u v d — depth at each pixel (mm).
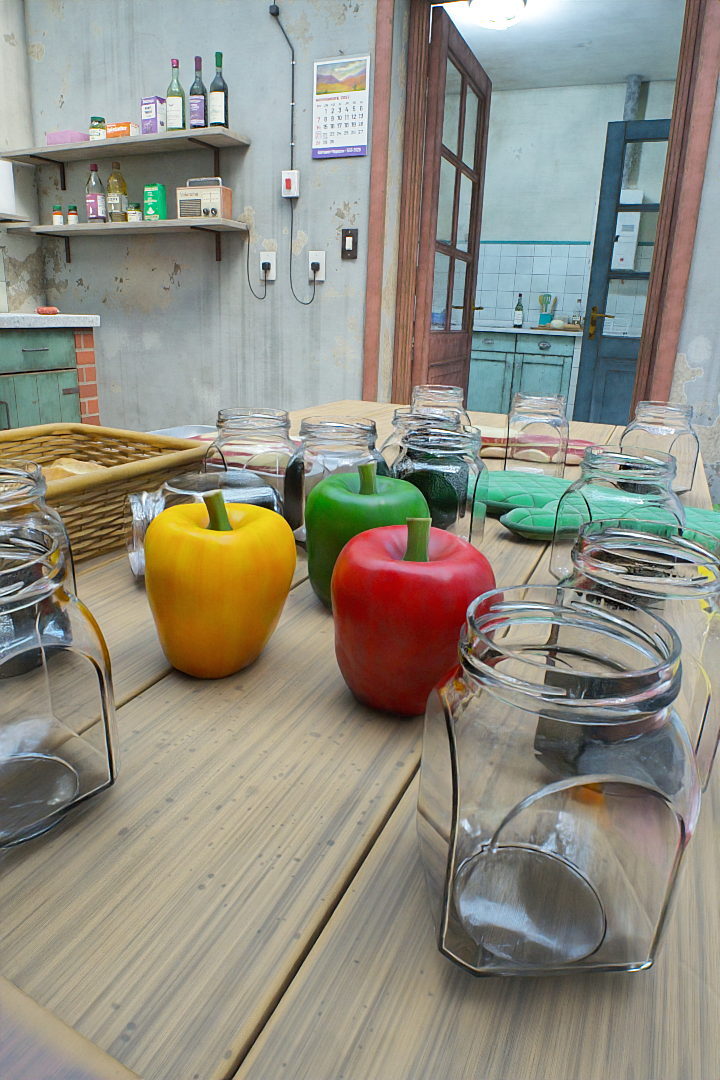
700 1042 182
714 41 2037
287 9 2562
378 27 2433
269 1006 192
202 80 2787
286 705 341
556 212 5711
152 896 225
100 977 195
